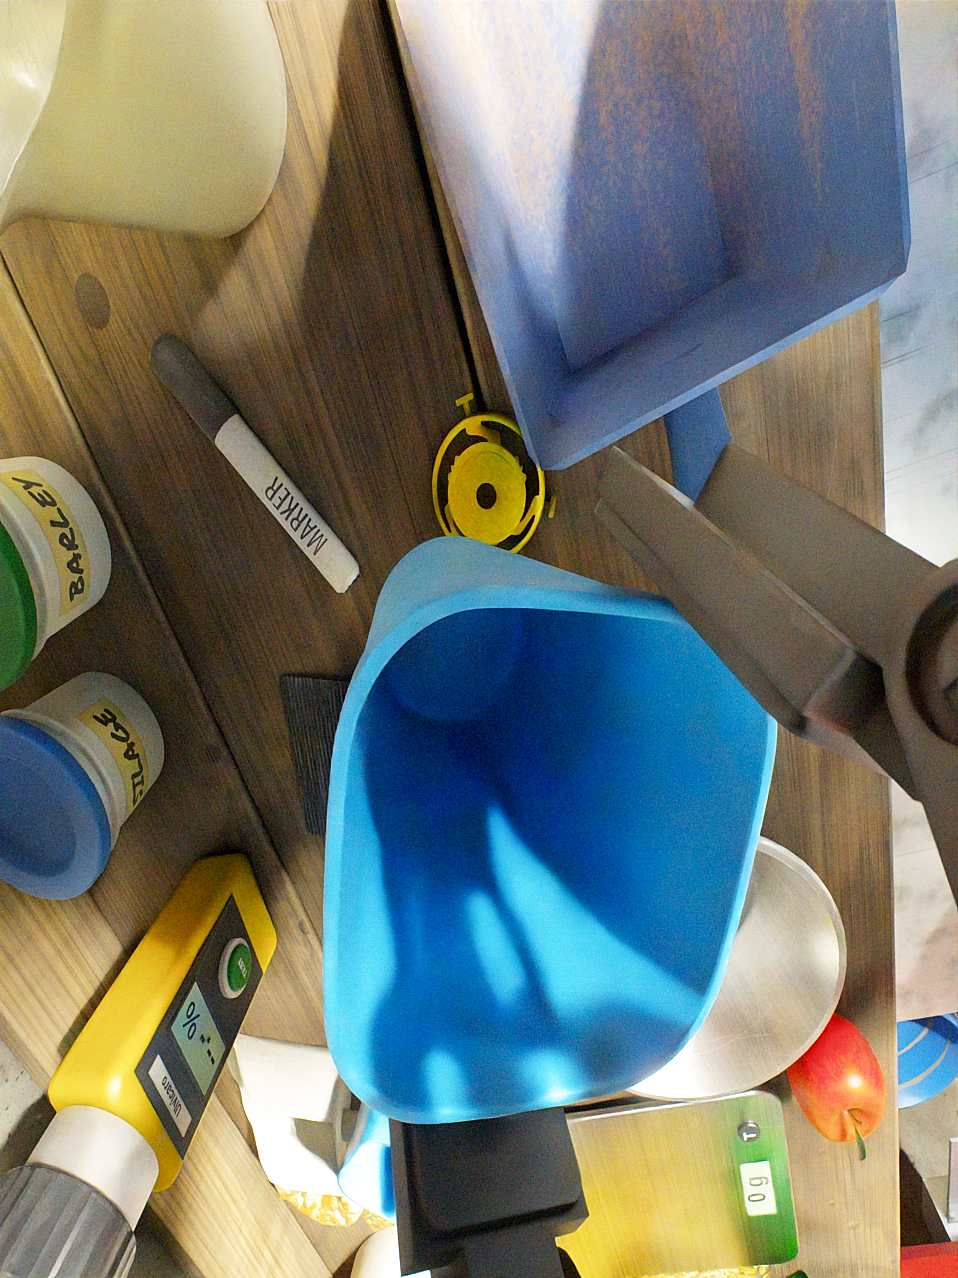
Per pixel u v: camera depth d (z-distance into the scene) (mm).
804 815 330
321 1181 428
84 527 291
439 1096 76
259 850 380
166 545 308
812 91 170
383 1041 78
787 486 52
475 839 124
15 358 280
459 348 261
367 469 284
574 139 226
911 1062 1301
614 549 286
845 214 173
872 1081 334
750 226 219
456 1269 73
